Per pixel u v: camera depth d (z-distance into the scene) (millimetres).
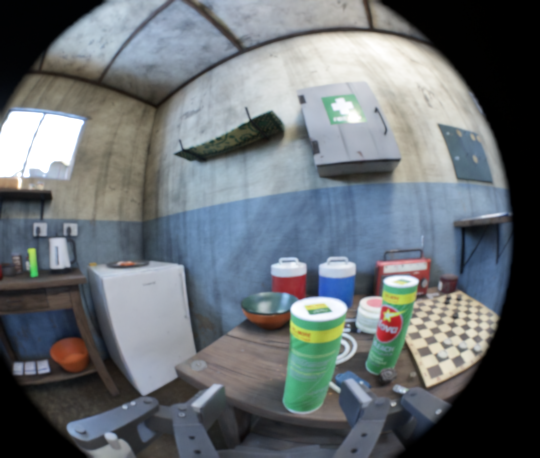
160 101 1380
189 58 873
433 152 361
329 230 677
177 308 998
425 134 368
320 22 413
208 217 1009
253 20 507
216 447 334
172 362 871
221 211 960
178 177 1162
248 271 876
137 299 769
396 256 516
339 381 181
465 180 248
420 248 405
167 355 854
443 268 364
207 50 813
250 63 847
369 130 443
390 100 439
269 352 331
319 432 204
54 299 435
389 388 118
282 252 786
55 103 442
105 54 456
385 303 195
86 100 724
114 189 1178
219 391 78
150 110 1399
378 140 430
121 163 1215
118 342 611
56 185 695
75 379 460
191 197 1086
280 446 183
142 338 740
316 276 704
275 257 803
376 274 510
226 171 944
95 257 1017
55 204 704
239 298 905
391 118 465
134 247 1354
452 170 301
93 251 1005
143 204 1436
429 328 186
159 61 816
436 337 143
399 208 506
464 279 264
